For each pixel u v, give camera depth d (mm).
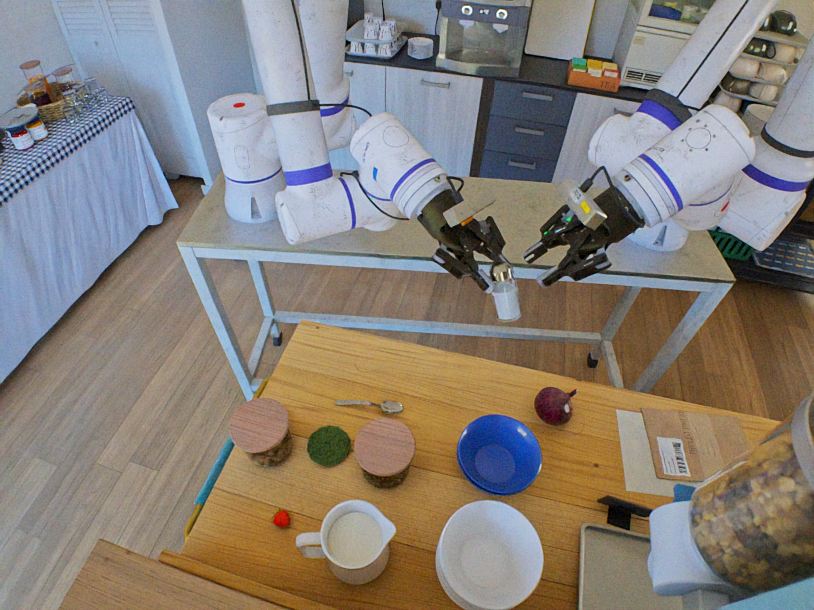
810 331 2195
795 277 2252
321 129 762
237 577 606
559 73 2120
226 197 1204
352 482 775
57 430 1733
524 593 553
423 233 1192
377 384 909
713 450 817
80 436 1722
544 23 2196
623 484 779
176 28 2147
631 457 813
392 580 672
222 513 730
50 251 1914
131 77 2381
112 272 2355
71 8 2148
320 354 955
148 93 2439
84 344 2029
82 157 1974
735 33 654
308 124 736
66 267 2019
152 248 2491
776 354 2089
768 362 2055
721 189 609
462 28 2118
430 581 672
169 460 1677
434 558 695
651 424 855
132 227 2392
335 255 1153
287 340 2081
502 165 2389
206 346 2045
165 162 2788
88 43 2277
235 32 2622
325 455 795
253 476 775
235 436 724
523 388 911
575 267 647
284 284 2322
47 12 2143
